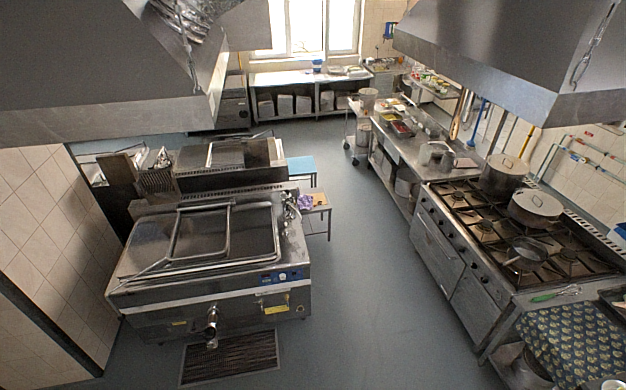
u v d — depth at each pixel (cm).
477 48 136.8
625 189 328.1
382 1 582.7
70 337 204.2
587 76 100.7
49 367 212.5
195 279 201.7
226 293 218.8
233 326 247.7
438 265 270.2
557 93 99.1
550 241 224.6
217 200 250.3
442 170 301.4
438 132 374.3
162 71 103.6
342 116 630.9
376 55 642.6
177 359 245.1
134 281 200.1
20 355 198.6
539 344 170.6
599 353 158.2
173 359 245.2
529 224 227.2
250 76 589.4
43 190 196.0
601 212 355.0
